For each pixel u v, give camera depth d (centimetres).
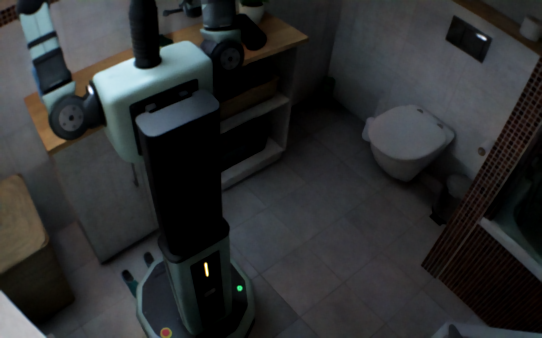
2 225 144.0
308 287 213.4
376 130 221.8
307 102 300.8
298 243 228.4
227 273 143.5
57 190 193.1
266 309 203.2
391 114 232.1
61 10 133.1
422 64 233.0
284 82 218.7
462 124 233.8
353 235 236.2
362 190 256.9
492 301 199.6
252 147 238.6
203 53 94.2
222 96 217.0
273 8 217.3
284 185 251.2
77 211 162.2
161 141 84.4
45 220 198.5
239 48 103.7
